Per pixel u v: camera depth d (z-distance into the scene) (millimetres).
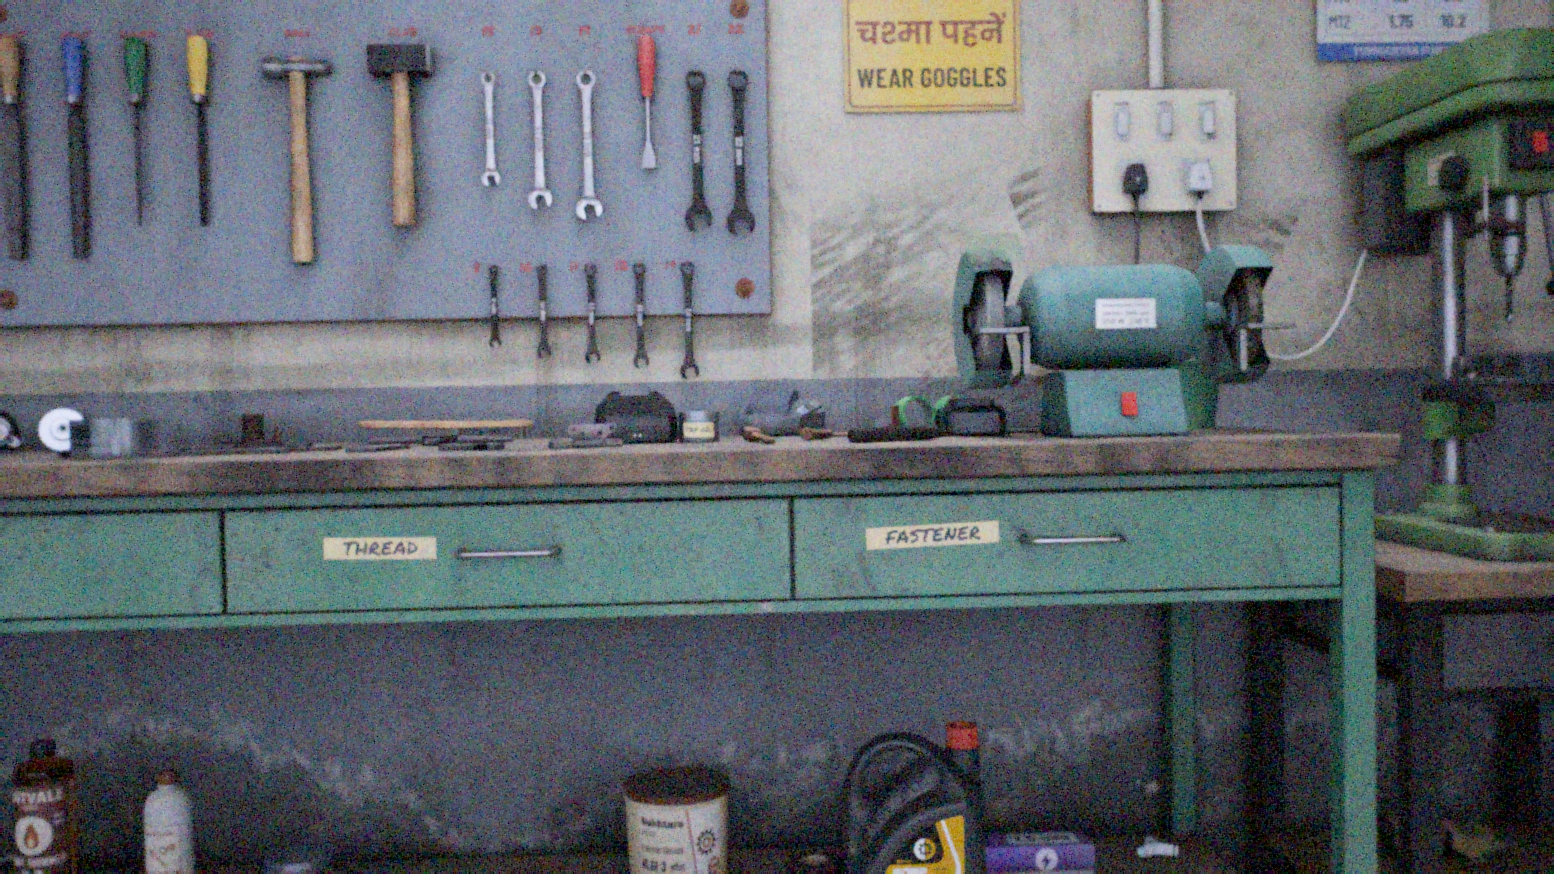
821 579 1479
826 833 2152
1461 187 1816
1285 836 2070
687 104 2092
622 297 2096
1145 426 1566
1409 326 2168
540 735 2129
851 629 2145
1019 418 2147
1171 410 1574
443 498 1462
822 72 2119
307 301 2077
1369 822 1509
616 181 2091
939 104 2125
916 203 2131
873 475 1456
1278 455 1474
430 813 2126
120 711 2102
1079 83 2136
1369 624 1503
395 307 2082
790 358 2129
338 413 2103
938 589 1484
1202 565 1496
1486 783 2194
